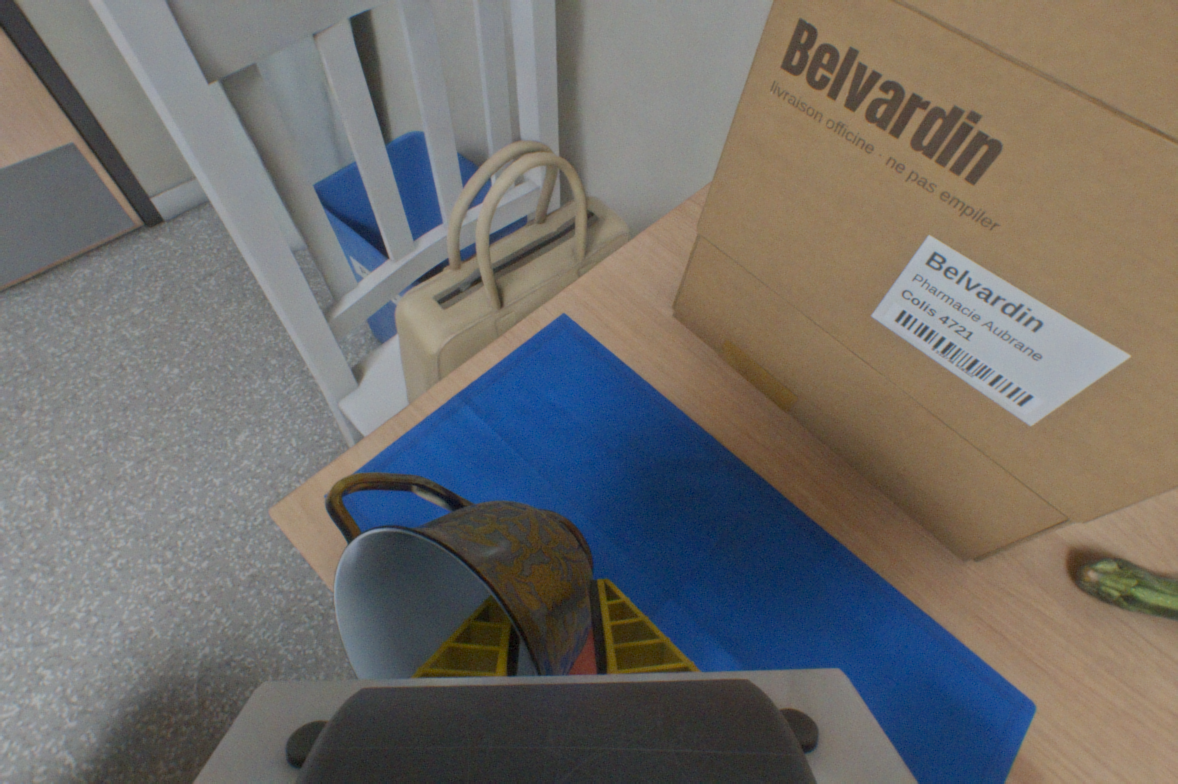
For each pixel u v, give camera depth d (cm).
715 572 39.8
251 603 104.5
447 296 60.0
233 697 97.0
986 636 39.3
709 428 45.6
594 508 41.4
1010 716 36.9
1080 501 32.7
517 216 83.6
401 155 112.9
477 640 14.1
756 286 41.7
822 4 28.1
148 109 129.9
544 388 46.0
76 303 132.9
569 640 15.2
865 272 34.6
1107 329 27.0
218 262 142.3
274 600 105.1
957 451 36.9
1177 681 39.0
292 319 63.2
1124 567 39.1
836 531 42.2
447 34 97.7
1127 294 25.7
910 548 42.0
